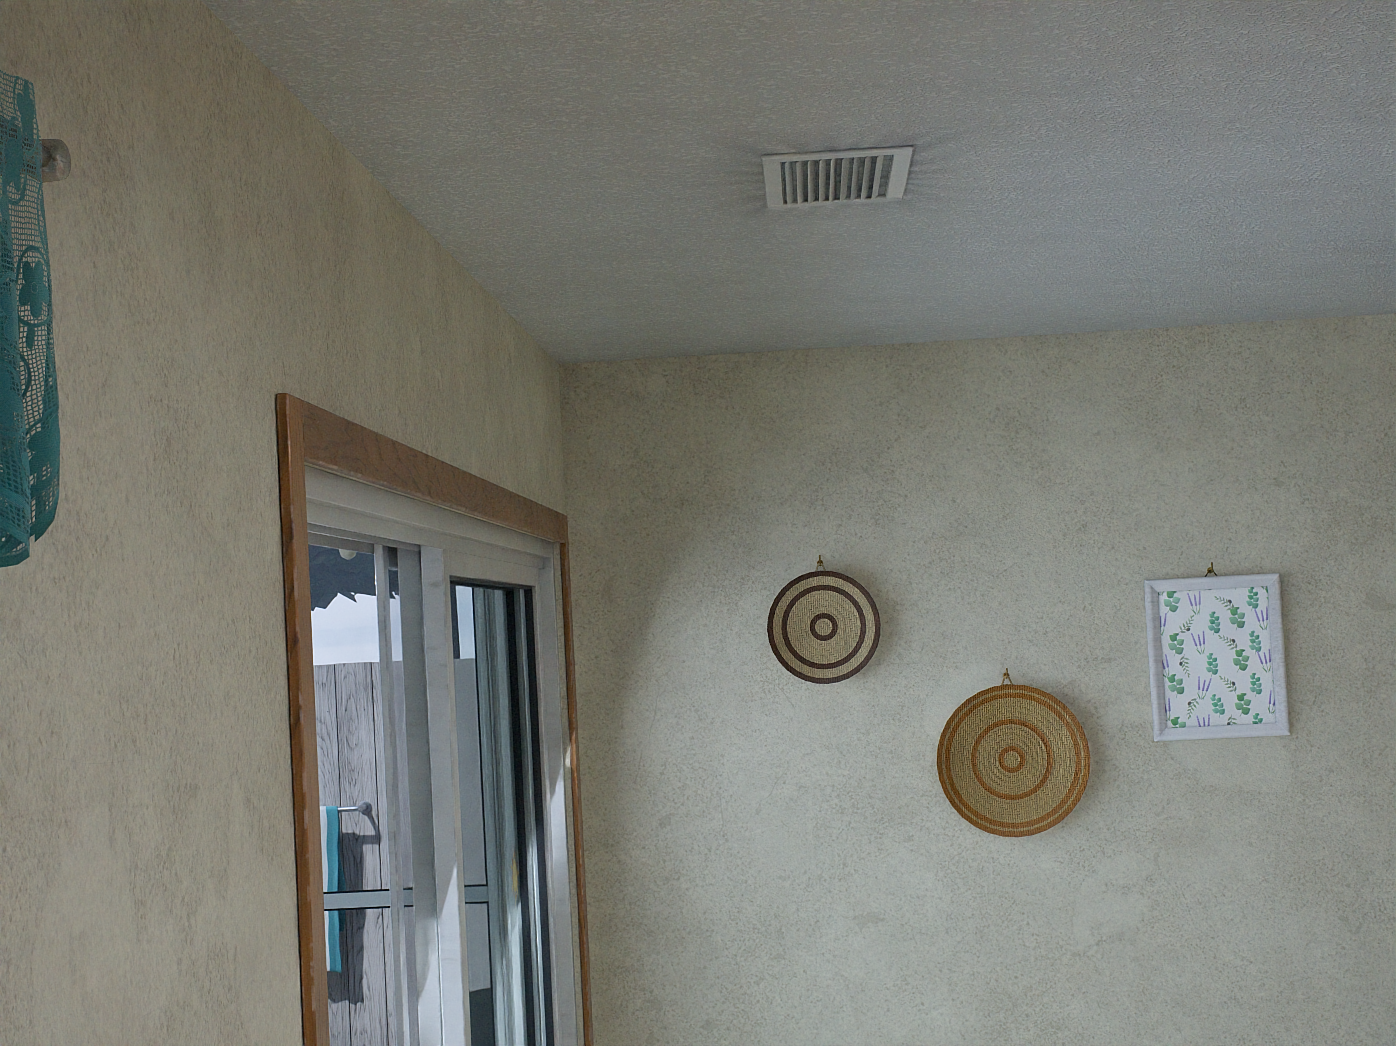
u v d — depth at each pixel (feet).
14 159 4.445
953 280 13.014
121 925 5.442
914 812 15.712
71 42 5.440
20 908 4.773
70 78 5.416
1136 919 15.596
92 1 5.626
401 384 9.650
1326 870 15.539
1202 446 15.712
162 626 5.914
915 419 15.831
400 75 7.670
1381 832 15.530
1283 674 15.550
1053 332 15.701
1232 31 7.688
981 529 15.772
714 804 15.792
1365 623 15.597
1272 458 15.681
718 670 15.831
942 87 8.259
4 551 4.422
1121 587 15.700
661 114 8.447
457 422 11.158
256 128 7.278
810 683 15.791
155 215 6.066
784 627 15.752
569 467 15.952
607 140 8.841
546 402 15.113
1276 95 8.700
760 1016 15.710
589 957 15.794
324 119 8.249
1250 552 15.662
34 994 4.830
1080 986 15.597
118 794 5.471
